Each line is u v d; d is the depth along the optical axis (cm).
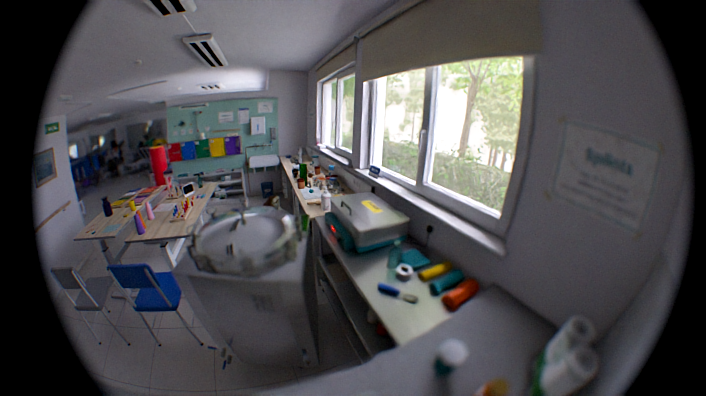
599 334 30.4
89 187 318.8
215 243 74.3
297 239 102.0
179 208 151.9
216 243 74.3
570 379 18.2
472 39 74.6
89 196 262.4
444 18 84.7
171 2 59.7
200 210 159.7
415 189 145.1
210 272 69.0
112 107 267.3
